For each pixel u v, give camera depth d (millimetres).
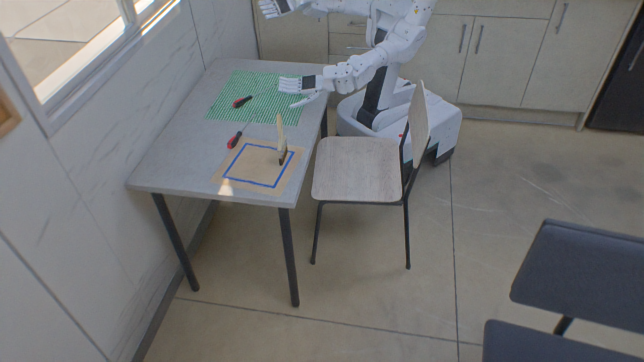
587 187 2439
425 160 2642
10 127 1030
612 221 2257
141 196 1659
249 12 2601
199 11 1969
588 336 1815
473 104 2871
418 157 1646
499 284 2006
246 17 2560
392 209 2361
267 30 2702
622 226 2231
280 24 2659
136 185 1483
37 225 1173
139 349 1753
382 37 2045
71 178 1281
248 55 2662
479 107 2878
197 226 2189
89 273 1406
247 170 1517
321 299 1976
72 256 1319
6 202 1069
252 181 1475
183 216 2024
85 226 1363
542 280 1166
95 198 1397
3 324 1099
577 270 1100
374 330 1860
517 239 2190
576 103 2665
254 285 2039
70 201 1286
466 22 2448
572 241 1045
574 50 2447
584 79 2552
